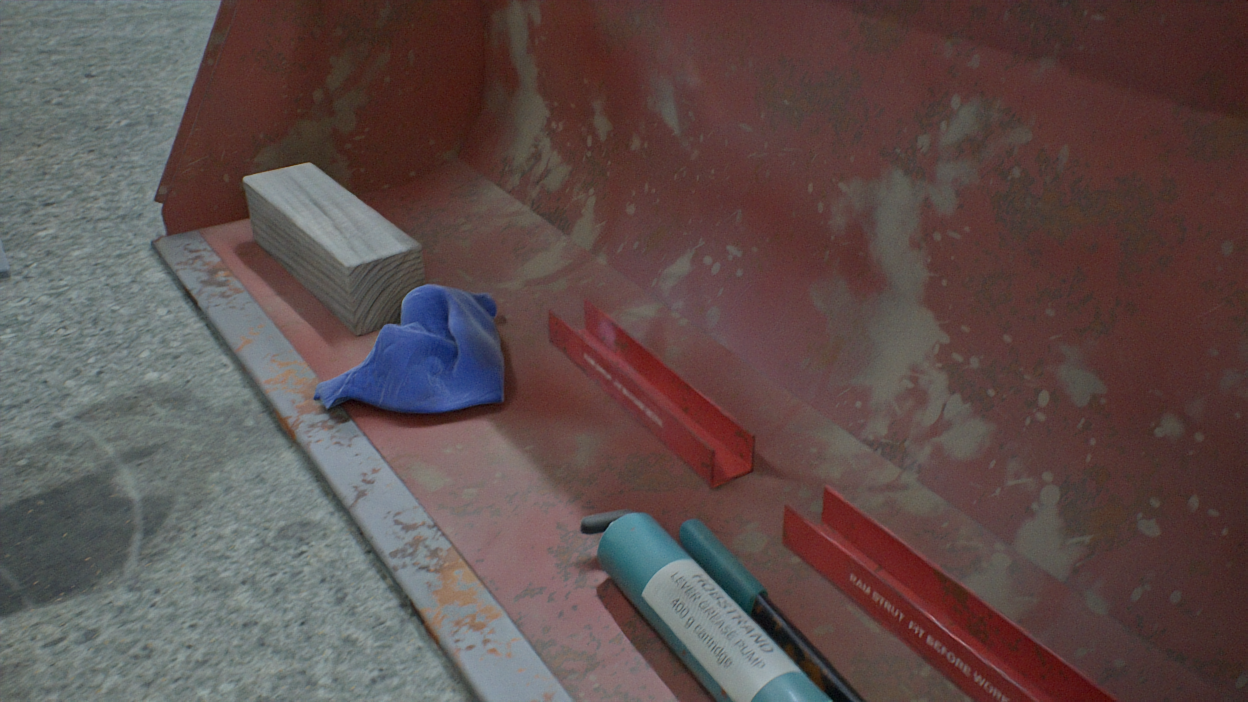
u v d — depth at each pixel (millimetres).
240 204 1551
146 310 1383
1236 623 833
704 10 1191
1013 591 921
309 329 1307
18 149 1812
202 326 1350
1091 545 911
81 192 1677
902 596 875
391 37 1566
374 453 1106
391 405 1143
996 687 819
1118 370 887
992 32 898
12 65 2155
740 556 975
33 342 1321
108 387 1240
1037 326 939
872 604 907
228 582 981
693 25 1214
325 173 1596
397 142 1633
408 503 1040
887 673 866
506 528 1007
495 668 872
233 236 1514
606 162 1431
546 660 876
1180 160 800
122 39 2308
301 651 913
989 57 906
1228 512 840
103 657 914
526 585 946
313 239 1309
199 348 1308
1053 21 852
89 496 1083
